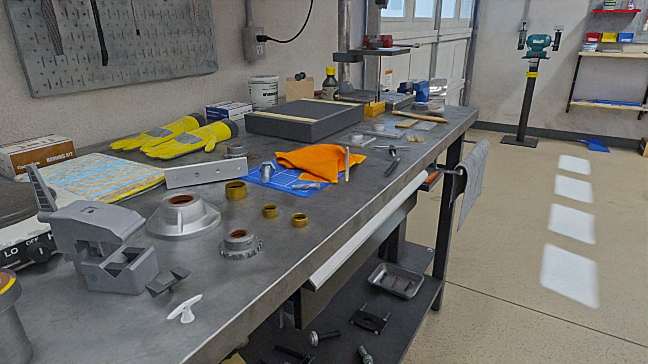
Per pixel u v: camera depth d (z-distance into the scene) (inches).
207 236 21.98
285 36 62.19
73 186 26.54
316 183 27.41
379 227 30.85
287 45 63.07
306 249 20.64
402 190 32.38
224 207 25.42
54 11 34.28
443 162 135.40
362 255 28.91
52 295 17.27
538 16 150.00
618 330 61.34
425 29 113.91
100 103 39.38
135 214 17.49
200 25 46.99
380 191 27.61
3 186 22.87
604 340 59.46
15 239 18.16
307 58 68.54
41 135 35.39
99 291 17.51
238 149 34.38
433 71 125.31
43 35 33.32
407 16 100.29
